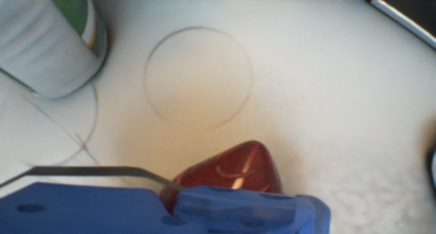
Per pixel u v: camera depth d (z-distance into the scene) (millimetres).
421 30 148
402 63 157
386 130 149
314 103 151
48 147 144
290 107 150
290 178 143
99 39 137
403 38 160
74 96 150
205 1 161
